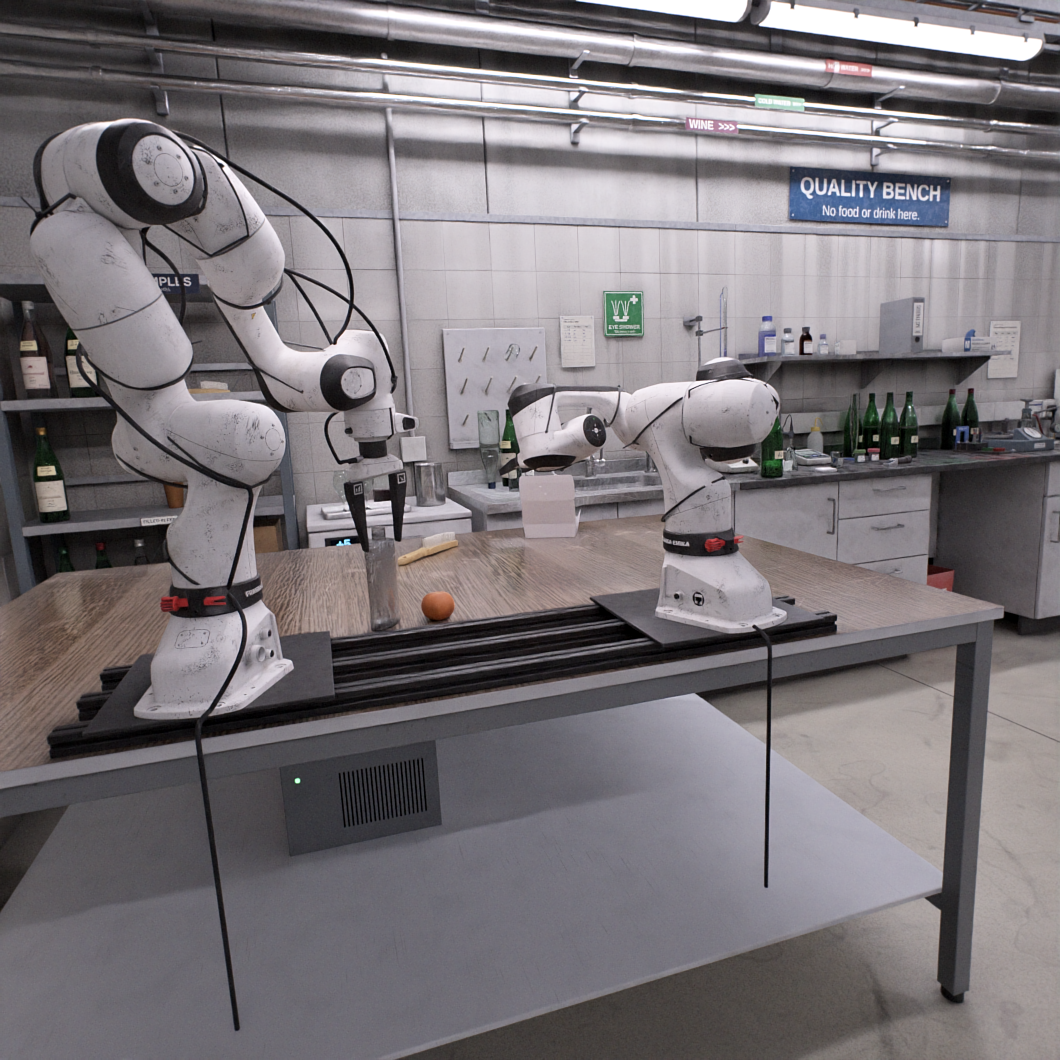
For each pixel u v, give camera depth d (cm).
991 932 156.4
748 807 169.1
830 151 335.4
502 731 216.0
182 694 87.4
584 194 301.9
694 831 160.7
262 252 92.1
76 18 239.4
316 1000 119.0
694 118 298.7
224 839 166.4
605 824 165.2
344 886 147.7
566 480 203.4
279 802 181.5
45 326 249.5
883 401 366.7
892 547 298.2
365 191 275.1
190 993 121.8
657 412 115.0
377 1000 118.4
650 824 164.3
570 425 145.4
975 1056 127.9
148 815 178.3
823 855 149.9
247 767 91.2
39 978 127.1
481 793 181.4
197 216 85.7
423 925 135.3
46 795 84.7
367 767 160.7
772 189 328.9
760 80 319.0
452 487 295.6
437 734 98.2
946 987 139.7
